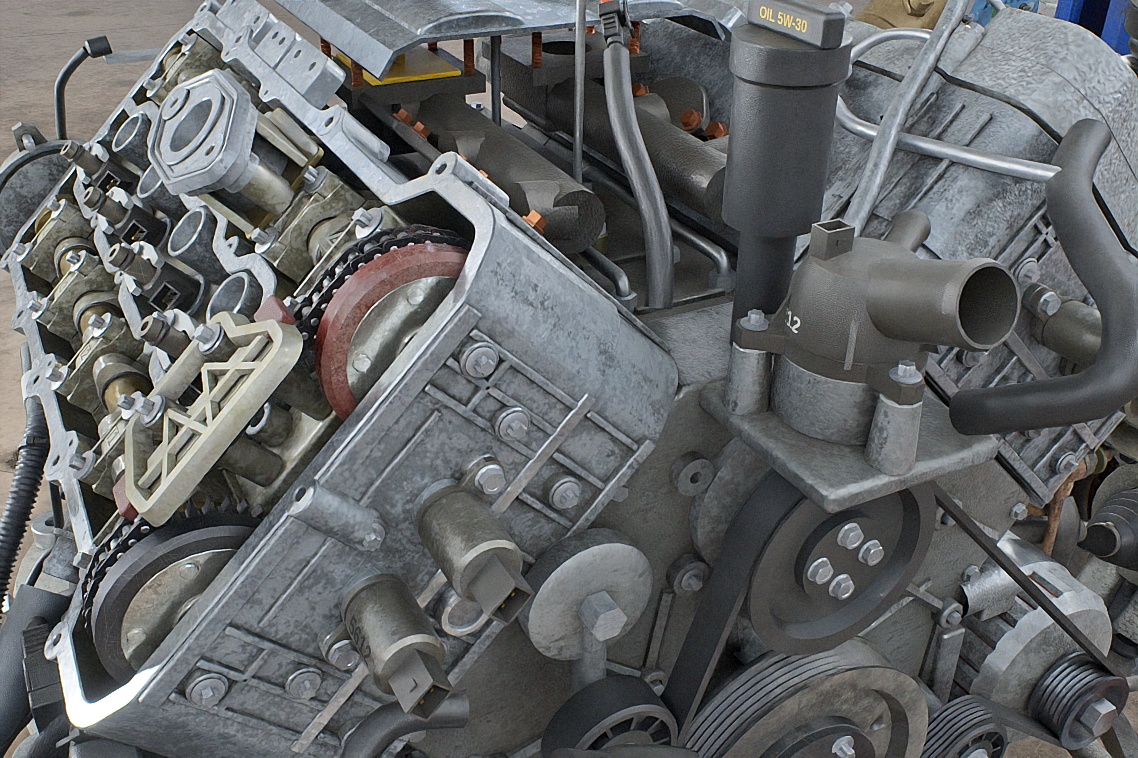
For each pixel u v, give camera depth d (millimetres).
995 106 614
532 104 845
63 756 616
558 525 536
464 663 542
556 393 494
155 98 797
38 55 4601
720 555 559
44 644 555
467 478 484
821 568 556
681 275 689
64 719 538
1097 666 786
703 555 605
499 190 529
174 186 560
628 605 554
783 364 521
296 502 461
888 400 486
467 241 498
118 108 856
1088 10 2562
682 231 695
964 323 475
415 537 498
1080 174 560
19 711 580
